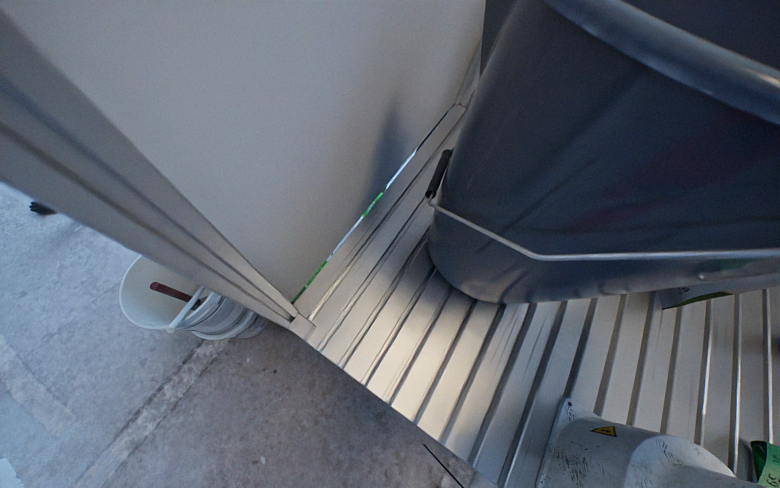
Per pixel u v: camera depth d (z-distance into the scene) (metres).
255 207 0.153
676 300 0.296
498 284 0.230
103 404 0.899
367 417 0.880
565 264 0.156
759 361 0.286
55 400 0.905
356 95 0.179
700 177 0.084
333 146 0.192
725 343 0.295
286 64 0.114
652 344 0.295
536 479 0.242
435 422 0.264
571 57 0.094
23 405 0.898
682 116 0.077
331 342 0.299
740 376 0.279
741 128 0.070
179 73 0.081
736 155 0.075
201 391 0.917
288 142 0.146
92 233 1.211
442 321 0.309
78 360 0.964
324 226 0.270
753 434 0.255
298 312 0.284
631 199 0.104
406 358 0.291
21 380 0.933
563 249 0.147
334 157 0.203
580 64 0.093
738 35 0.166
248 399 0.905
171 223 0.089
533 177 0.132
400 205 0.384
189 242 0.101
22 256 1.160
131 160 0.063
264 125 0.124
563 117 0.106
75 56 0.061
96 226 0.065
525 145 0.128
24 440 0.852
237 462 0.826
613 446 0.204
